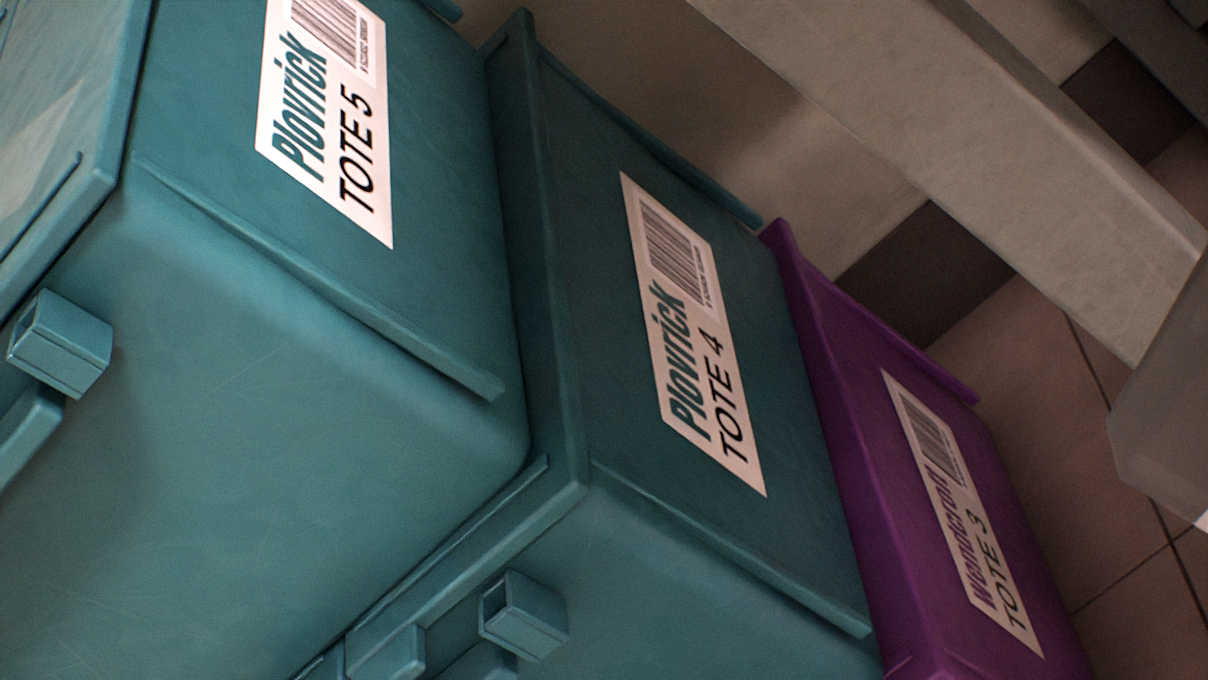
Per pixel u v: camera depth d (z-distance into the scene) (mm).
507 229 871
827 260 1261
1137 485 81
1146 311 509
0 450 654
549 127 936
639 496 761
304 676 803
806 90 450
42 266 628
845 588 873
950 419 1155
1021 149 468
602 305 851
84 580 742
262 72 763
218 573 752
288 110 760
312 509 735
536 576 754
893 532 904
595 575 759
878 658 853
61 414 650
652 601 776
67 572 737
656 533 757
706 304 952
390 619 771
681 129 1179
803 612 819
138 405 683
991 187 475
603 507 738
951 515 1013
